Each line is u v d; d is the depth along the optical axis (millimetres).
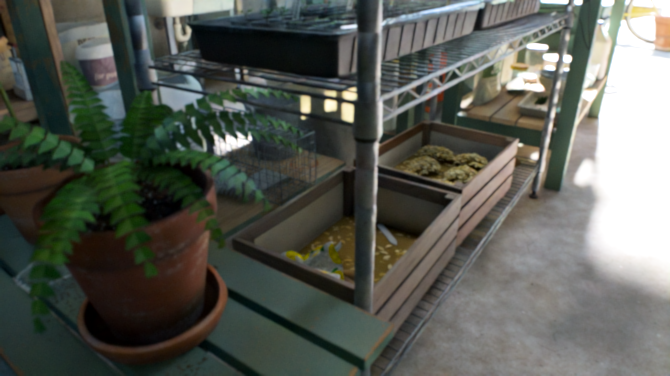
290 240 986
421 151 1364
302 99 2844
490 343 1013
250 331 515
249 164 1473
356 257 582
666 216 1496
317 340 512
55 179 625
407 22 678
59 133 1069
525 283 1200
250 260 638
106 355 459
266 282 594
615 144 2097
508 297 1152
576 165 1885
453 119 1814
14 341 499
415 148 1420
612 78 3300
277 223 933
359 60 467
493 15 1015
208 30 658
